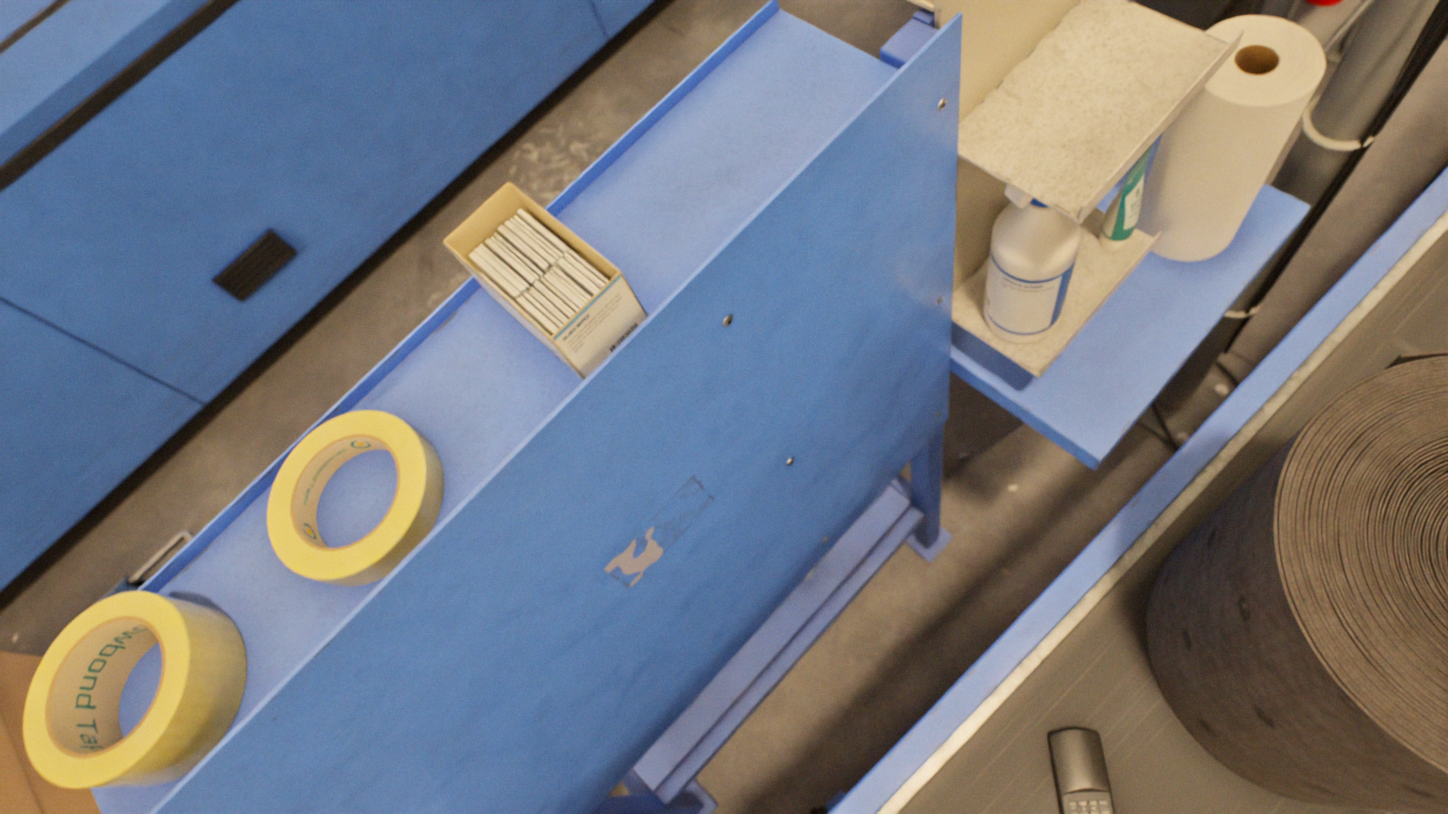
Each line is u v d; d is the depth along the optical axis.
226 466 2.387
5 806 0.886
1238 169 0.903
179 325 2.168
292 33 1.949
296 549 0.530
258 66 1.938
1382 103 1.023
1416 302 1.024
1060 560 1.806
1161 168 0.979
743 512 0.865
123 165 1.856
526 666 0.709
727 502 0.817
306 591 0.543
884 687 1.775
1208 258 1.063
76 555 2.368
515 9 2.334
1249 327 1.931
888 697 1.765
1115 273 0.973
